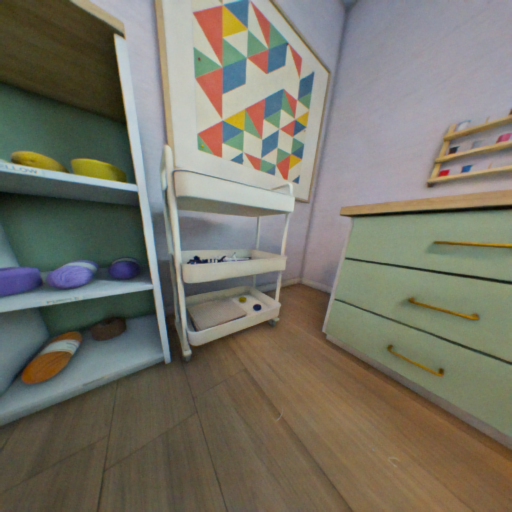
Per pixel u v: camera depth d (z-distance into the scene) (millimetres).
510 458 339
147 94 559
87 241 562
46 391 389
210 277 450
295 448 342
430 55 712
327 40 919
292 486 290
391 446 351
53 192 415
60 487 279
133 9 488
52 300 334
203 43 594
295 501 274
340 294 549
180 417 390
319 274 1323
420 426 391
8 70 360
